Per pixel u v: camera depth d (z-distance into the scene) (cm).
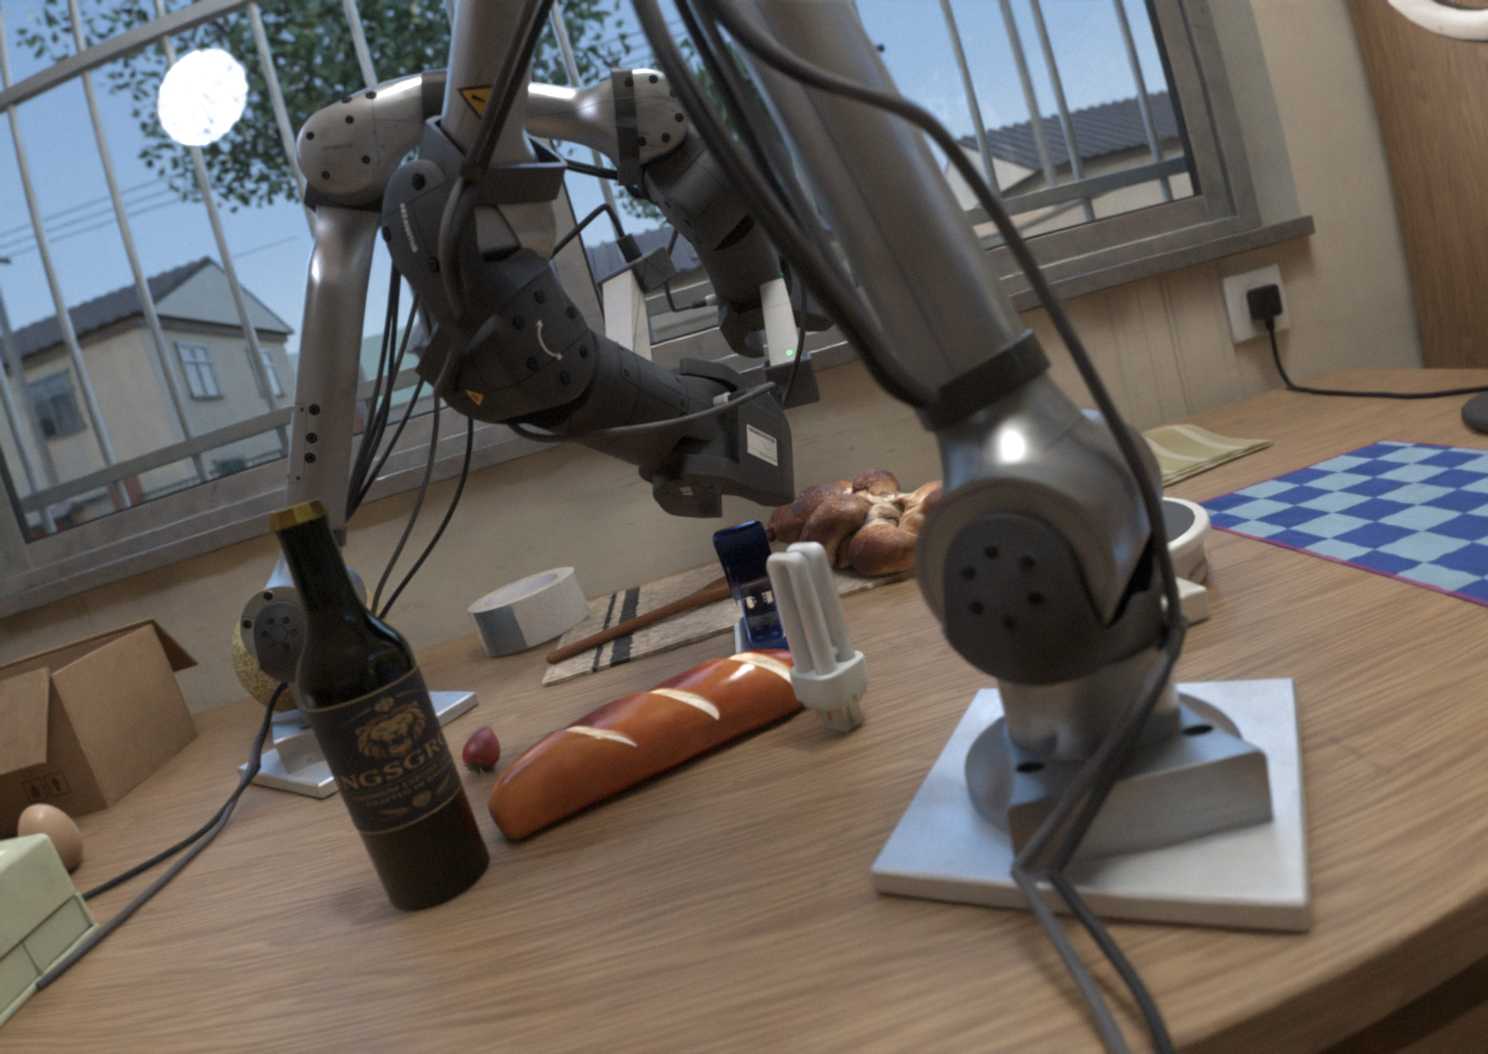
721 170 23.6
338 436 59.5
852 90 23.8
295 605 56.6
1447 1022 45.1
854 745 41.5
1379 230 96.3
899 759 38.8
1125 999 21.7
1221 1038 19.8
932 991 24.3
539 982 29.8
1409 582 39.3
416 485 88.9
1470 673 30.3
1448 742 26.9
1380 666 33.3
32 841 39.5
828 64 27.3
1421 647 33.5
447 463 88.8
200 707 92.1
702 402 51.6
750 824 37.0
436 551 92.0
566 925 33.0
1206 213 102.7
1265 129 96.3
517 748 53.9
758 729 46.5
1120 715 27.4
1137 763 26.3
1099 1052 20.2
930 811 31.9
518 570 93.1
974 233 28.2
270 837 49.7
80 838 52.0
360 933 36.1
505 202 39.4
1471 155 81.0
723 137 23.6
